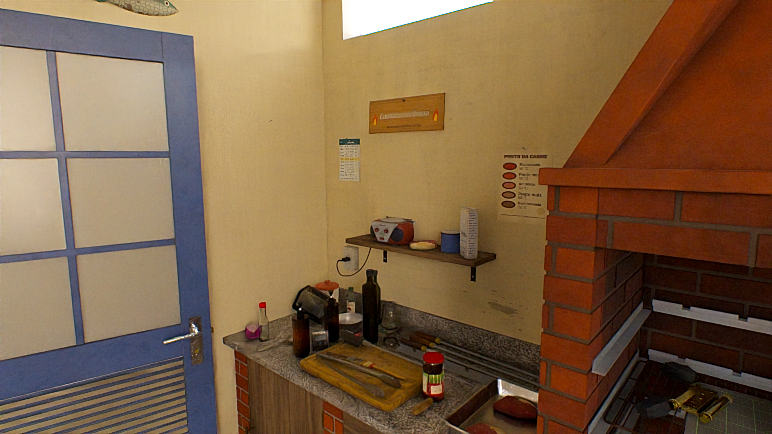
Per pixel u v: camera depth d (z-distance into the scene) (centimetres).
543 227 154.2
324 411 152.5
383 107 196.7
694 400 100.6
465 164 172.7
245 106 191.4
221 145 184.5
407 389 143.8
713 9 71.1
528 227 157.9
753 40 75.8
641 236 79.0
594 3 136.0
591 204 84.3
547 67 147.6
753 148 70.1
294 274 219.8
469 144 170.6
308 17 213.0
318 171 226.0
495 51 159.4
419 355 169.3
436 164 181.9
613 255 96.6
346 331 179.8
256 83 194.6
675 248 75.7
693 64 80.5
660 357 122.7
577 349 88.9
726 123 73.7
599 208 83.3
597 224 84.0
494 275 169.1
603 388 100.3
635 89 79.0
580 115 142.1
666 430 125.9
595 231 84.3
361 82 205.7
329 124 223.6
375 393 139.9
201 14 173.5
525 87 153.3
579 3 138.9
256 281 203.3
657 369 125.8
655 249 77.7
